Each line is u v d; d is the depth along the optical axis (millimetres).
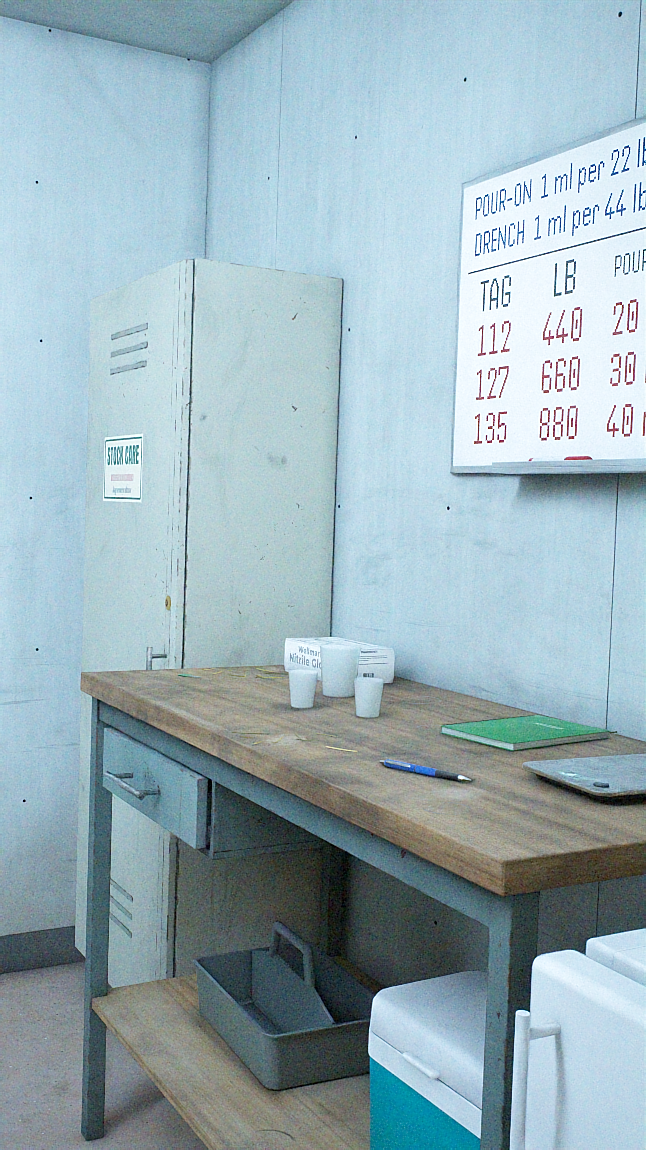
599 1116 980
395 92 2425
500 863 1155
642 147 1793
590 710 1911
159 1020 2218
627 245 1819
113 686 2140
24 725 3106
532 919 1186
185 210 3228
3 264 3006
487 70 2157
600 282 1871
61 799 3166
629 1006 957
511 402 2065
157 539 2559
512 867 1157
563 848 1200
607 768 1502
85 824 2978
